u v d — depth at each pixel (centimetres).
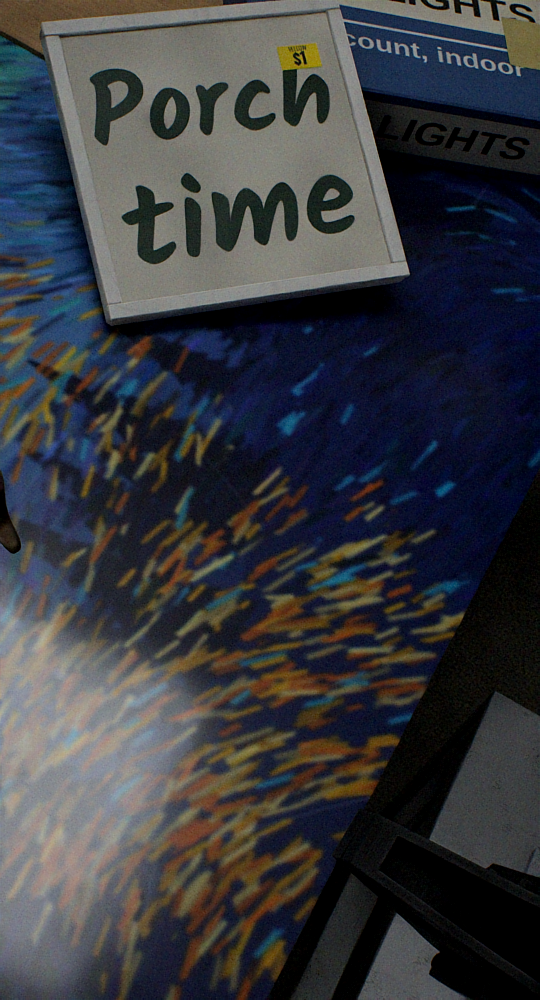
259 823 74.7
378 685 80.6
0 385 85.3
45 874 70.8
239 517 84.3
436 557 86.0
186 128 91.9
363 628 82.3
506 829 112.6
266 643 80.3
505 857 111.4
